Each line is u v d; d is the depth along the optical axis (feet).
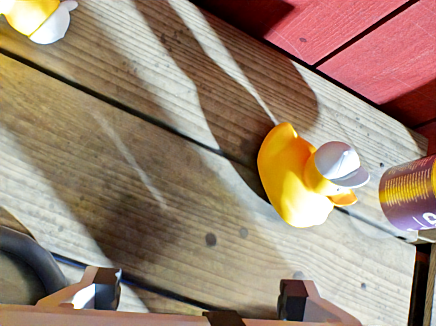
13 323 0.502
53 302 0.589
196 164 1.304
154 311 1.164
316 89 1.556
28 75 1.159
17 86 1.142
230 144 1.366
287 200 1.285
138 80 1.285
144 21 1.333
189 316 0.548
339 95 1.595
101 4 1.287
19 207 1.083
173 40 1.361
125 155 1.221
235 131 1.383
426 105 1.652
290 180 1.277
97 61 1.245
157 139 1.270
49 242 1.094
